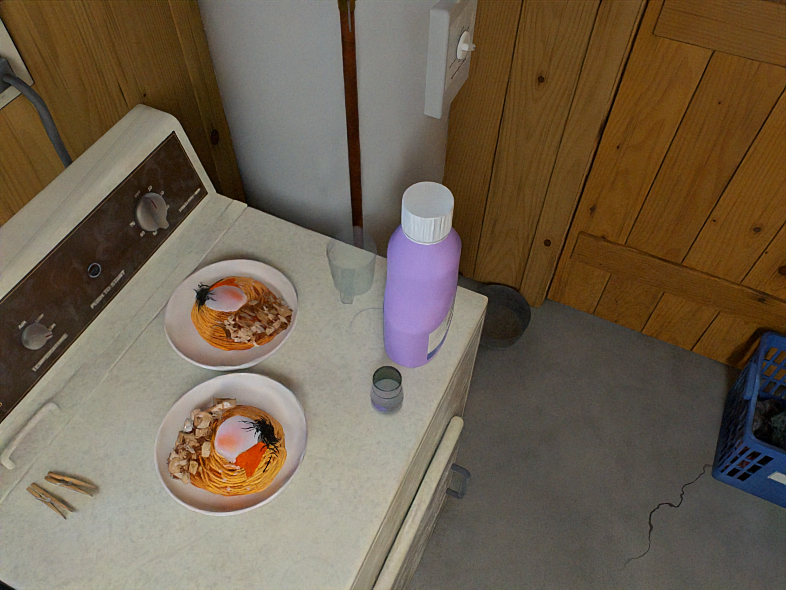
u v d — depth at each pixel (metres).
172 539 0.869
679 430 1.951
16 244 0.946
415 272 0.883
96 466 0.926
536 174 1.796
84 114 1.218
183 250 1.155
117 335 1.054
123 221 1.061
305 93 1.140
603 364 2.079
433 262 0.875
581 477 1.865
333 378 1.010
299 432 0.935
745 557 1.744
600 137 1.685
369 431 0.960
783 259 1.690
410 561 1.214
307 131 1.208
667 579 1.710
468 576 1.708
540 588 1.693
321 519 0.885
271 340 1.034
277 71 1.117
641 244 1.858
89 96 1.214
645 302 2.024
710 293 1.858
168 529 0.876
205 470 0.882
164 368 1.018
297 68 1.102
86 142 1.247
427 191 0.846
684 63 1.427
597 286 2.065
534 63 1.549
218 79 1.271
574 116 1.590
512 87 1.624
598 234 1.901
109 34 1.206
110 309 1.075
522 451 1.908
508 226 1.995
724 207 1.651
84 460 0.931
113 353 1.033
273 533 0.874
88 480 0.914
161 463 0.898
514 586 1.695
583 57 1.485
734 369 2.073
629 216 1.803
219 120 1.612
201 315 1.022
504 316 2.180
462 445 1.917
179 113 1.464
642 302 2.030
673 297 1.957
